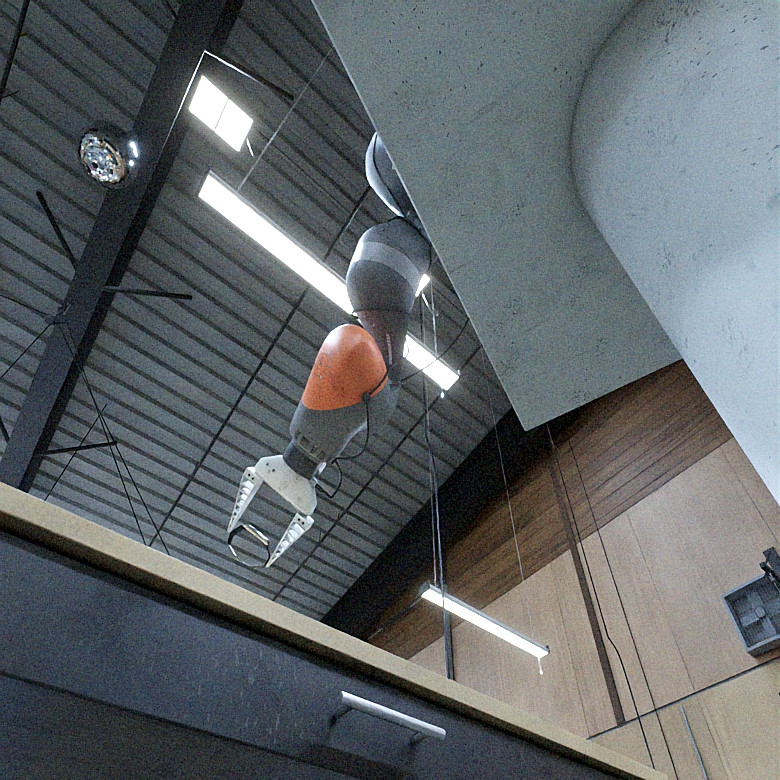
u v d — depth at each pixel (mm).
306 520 831
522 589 6645
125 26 5052
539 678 5834
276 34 5209
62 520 497
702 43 195
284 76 5364
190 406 7299
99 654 471
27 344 6626
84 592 490
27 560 472
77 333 5746
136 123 4761
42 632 451
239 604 575
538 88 283
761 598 4343
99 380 6944
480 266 346
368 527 8917
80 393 7065
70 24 5000
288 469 833
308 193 6024
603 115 250
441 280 6739
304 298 6643
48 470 7668
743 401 149
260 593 9515
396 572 8814
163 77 4599
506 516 7528
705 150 170
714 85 177
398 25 265
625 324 375
